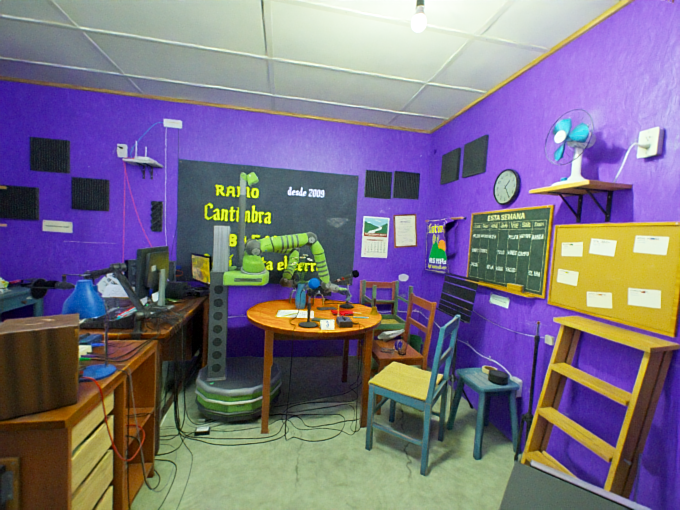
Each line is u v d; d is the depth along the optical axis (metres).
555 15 1.683
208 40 2.079
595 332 1.483
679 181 1.319
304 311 2.467
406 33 1.897
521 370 2.121
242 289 3.310
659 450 1.347
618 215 1.552
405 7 1.685
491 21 1.744
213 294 2.230
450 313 2.519
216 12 1.806
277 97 2.870
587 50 1.750
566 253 1.808
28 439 0.956
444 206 3.220
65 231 2.969
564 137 1.580
